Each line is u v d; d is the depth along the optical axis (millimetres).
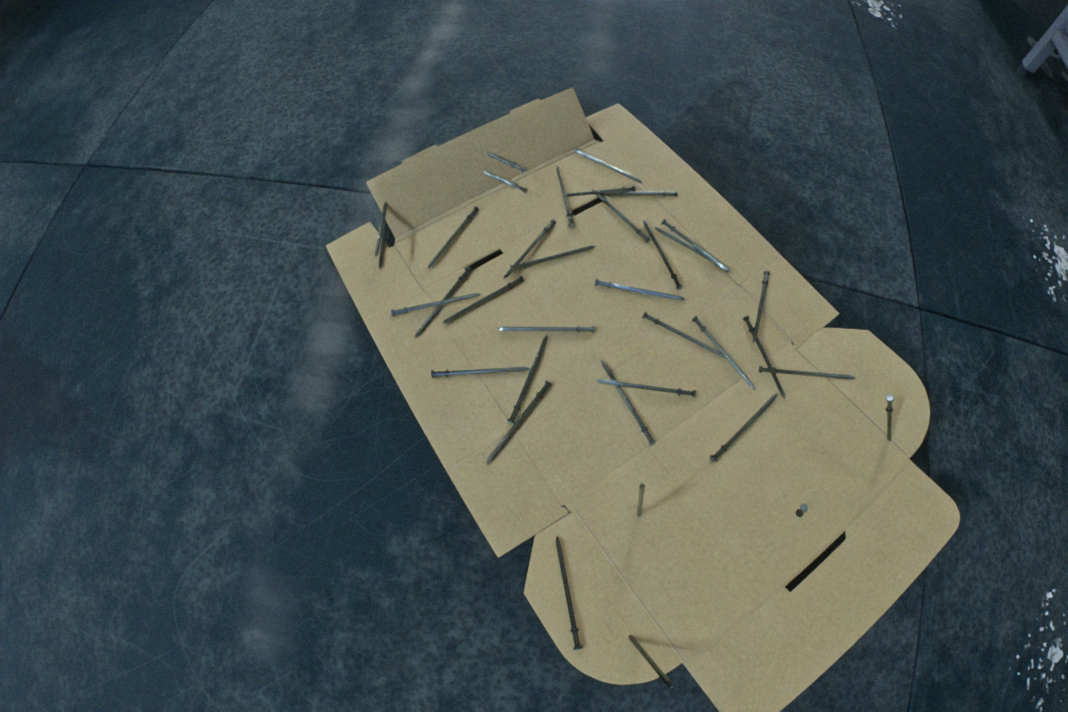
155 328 514
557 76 648
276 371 496
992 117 663
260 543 434
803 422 419
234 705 376
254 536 436
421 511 448
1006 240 564
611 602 362
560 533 401
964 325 515
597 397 457
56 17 815
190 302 526
